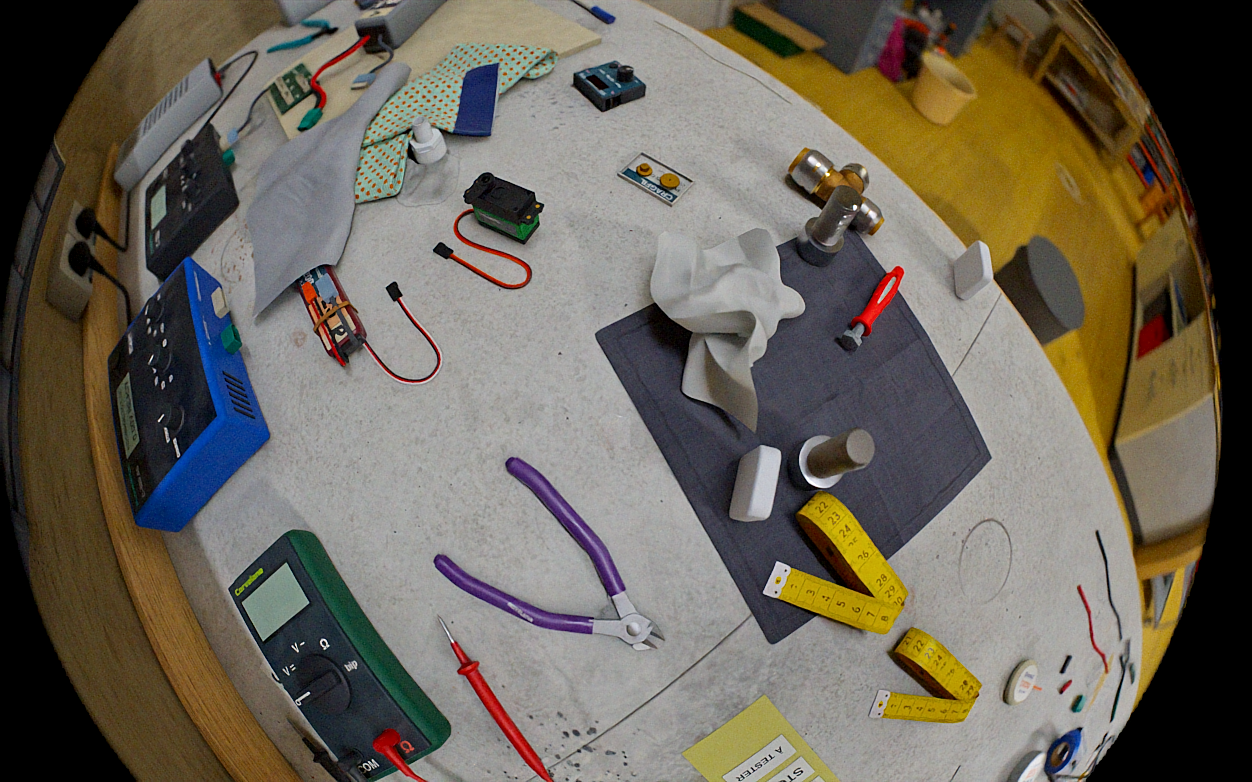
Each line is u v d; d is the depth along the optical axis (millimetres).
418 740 195
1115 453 1073
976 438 282
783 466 276
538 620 243
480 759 223
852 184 311
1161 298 1023
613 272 312
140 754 78
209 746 160
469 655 244
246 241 323
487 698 226
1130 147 1303
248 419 250
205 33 473
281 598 214
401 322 301
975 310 313
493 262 313
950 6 1500
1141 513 939
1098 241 1461
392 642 243
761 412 285
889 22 1323
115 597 166
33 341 142
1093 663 214
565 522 260
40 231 77
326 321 281
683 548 264
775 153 348
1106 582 240
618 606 250
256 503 263
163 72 450
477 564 260
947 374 295
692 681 241
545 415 285
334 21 435
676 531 267
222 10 459
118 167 313
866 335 295
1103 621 227
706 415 285
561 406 286
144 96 448
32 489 104
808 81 1555
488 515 268
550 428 283
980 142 1548
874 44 1437
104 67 224
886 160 1441
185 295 245
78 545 148
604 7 414
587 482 274
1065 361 1236
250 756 176
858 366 295
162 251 284
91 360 234
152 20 282
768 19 1519
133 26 224
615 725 234
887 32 1404
